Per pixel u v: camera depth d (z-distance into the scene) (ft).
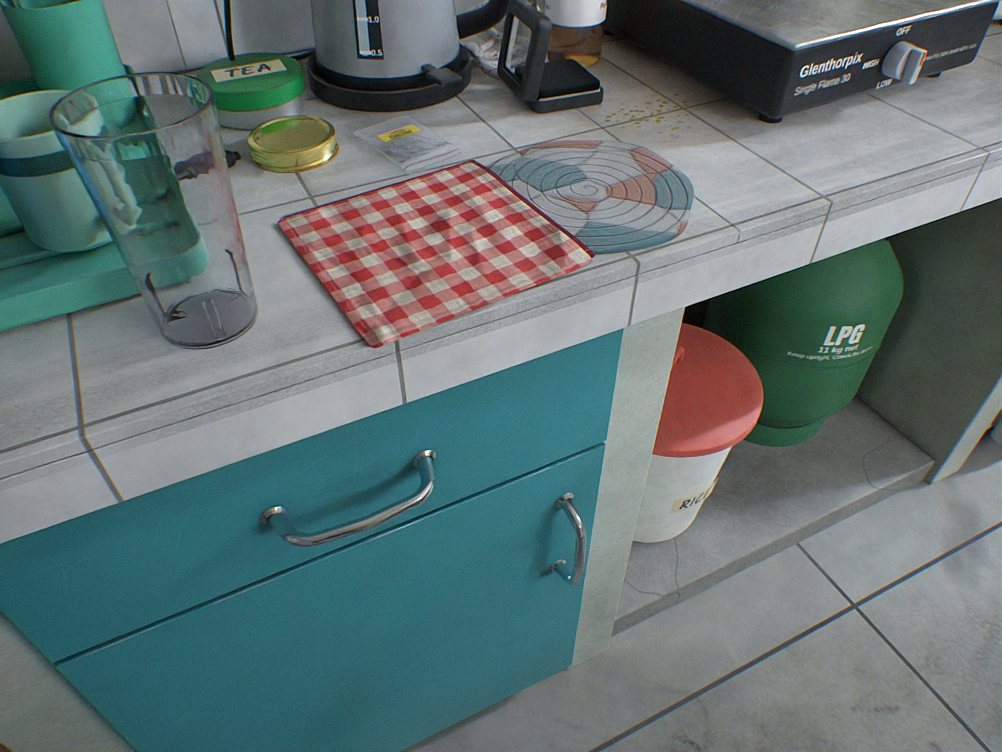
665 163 2.195
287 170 2.178
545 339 1.864
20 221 1.770
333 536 1.815
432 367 1.741
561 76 2.503
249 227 1.965
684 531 4.112
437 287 1.751
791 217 2.008
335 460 1.852
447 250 1.863
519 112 2.476
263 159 2.174
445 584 2.500
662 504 3.723
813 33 2.203
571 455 2.368
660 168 2.173
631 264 1.836
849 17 2.305
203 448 1.579
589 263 1.839
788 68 2.198
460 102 2.536
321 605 2.238
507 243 1.882
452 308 1.693
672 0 2.521
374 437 1.864
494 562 2.558
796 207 2.029
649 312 1.989
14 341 1.630
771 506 4.233
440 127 2.396
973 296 3.919
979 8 2.457
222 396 1.513
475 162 2.201
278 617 2.175
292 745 2.743
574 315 1.856
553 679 3.705
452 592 2.557
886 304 3.765
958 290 3.987
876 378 4.694
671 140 2.323
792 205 2.037
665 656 3.790
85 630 1.831
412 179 2.134
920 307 4.236
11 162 1.615
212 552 1.861
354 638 2.453
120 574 1.762
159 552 1.775
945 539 4.296
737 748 3.464
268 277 1.801
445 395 1.885
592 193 2.070
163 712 2.217
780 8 2.369
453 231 1.927
